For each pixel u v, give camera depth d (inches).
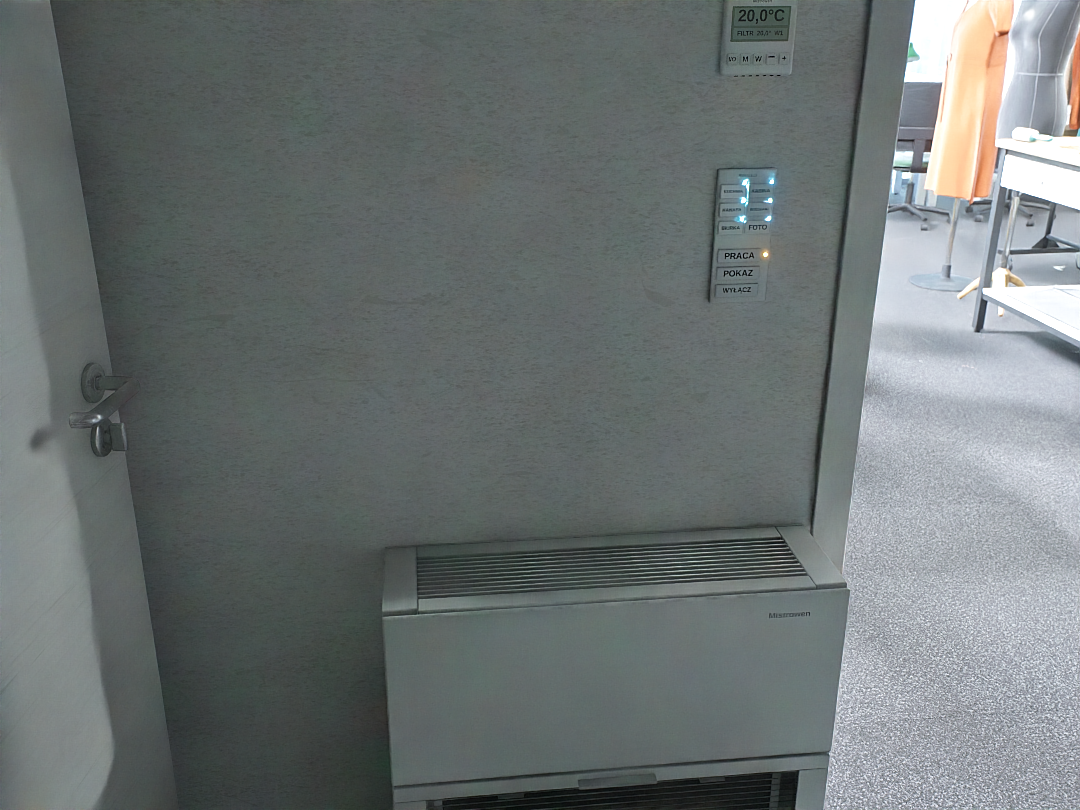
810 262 60.53
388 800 71.05
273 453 60.93
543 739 61.00
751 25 54.75
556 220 57.87
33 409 47.15
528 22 53.95
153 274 56.38
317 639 65.83
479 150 55.99
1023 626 105.27
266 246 56.53
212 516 61.93
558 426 62.44
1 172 44.37
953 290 225.35
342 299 58.08
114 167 54.18
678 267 59.69
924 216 284.75
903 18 55.63
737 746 62.87
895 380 172.94
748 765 63.50
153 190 54.81
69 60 52.13
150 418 59.29
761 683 61.38
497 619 57.66
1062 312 179.25
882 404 162.67
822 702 62.40
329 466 61.64
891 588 111.84
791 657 60.94
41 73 47.39
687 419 63.28
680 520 65.80
